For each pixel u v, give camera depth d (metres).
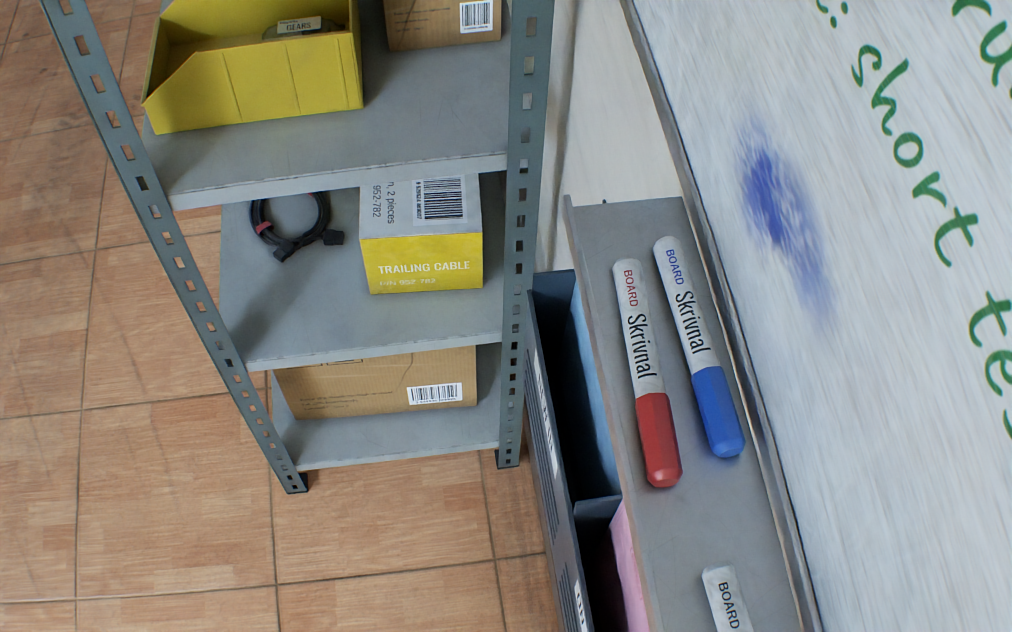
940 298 0.276
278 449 1.524
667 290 0.491
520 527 1.687
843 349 0.355
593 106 0.836
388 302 1.311
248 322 1.291
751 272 0.450
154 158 0.953
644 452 0.445
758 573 0.426
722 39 0.442
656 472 0.435
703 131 0.495
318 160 0.951
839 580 0.377
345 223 1.377
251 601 1.603
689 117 0.516
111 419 1.771
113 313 1.891
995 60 0.226
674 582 0.424
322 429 1.634
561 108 1.003
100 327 1.874
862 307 0.334
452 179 1.244
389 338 1.282
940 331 0.279
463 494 1.716
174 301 1.909
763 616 0.415
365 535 1.672
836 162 0.339
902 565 0.317
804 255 0.383
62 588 1.594
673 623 0.414
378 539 1.669
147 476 1.714
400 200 1.225
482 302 1.313
